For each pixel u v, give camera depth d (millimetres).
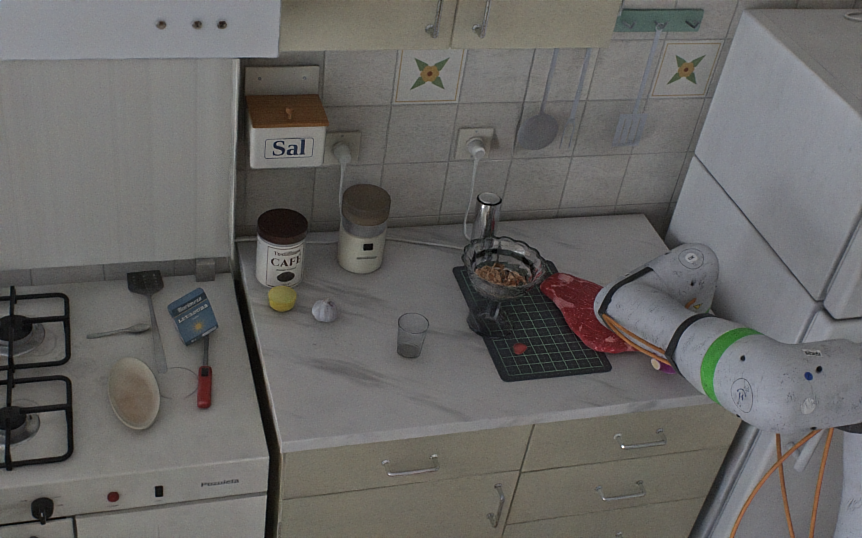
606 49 2308
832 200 2033
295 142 2110
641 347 1794
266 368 2049
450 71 2241
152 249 2267
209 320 2173
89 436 1956
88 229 2193
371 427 1964
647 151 2524
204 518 2025
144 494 1948
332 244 2379
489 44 1846
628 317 1800
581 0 1838
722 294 2417
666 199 2639
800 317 2151
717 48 2384
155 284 2306
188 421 2015
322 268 2308
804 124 2098
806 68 2083
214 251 2313
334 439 1940
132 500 1950
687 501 2406
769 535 2513
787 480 2377
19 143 2030
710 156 2427
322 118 2100
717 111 2388
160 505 1981
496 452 2110
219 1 1518
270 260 2186
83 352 2121
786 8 2363
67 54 1510
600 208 2601
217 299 2295
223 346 2184
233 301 2296
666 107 2454
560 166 2484
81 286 2273
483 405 2045
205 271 2316
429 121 2308
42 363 2062
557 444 2145
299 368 2061
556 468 2198
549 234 2514
